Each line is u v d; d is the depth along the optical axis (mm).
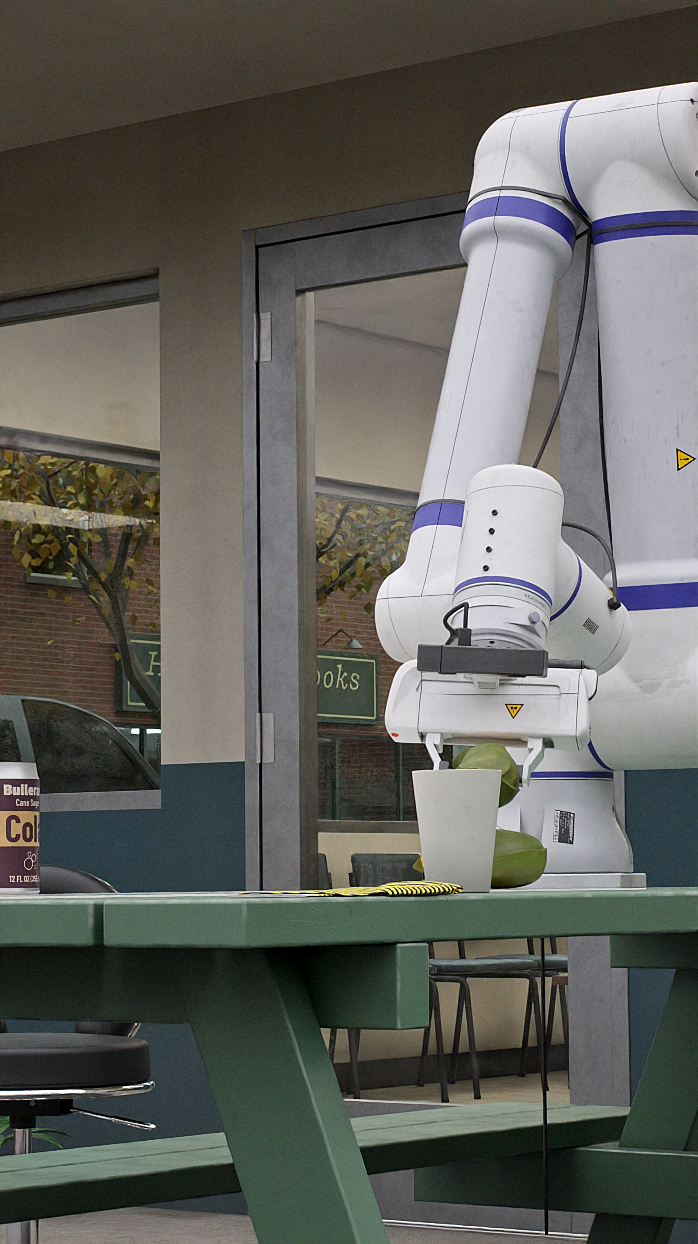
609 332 3387
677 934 3774
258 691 6818
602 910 2518
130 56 6577
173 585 6993
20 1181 3119
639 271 3358
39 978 2516
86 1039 4553
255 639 6830
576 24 6362
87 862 7102
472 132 6554
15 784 2834
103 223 7196
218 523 6922
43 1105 4582
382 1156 3534
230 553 6895
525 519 3059
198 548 6954
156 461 10172
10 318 7463
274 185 6883
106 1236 6374
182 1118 6878
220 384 6944
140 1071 4566
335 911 2237
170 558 7004
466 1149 3665
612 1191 3809
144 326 10073
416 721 3004
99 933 2249
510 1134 3739
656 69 6277
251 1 6174
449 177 6584
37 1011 2515
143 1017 2444
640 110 3358
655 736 3363
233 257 6944
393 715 3011
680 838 6129
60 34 6401
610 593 3190
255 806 6800
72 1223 6624
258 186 6912
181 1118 6880
